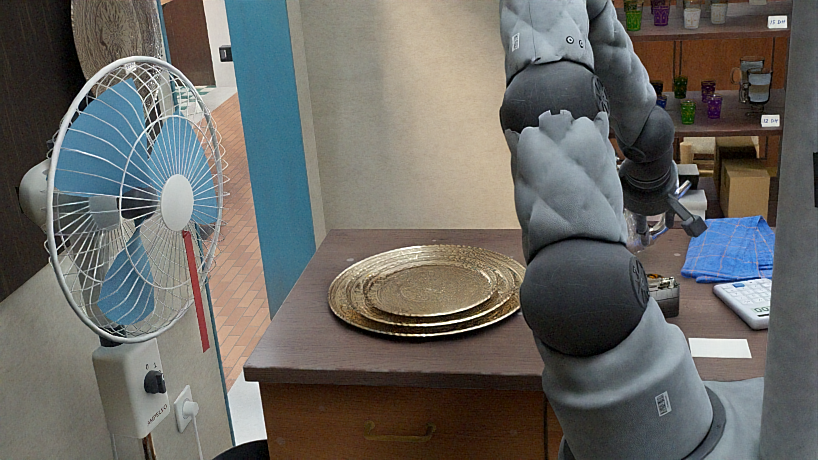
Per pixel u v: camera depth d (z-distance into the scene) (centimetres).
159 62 146.5
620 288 86.4
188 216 147.3
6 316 165.4
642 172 130.3
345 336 158.8
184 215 146.2
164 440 226.0
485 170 340.4
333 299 169.1
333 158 348.8
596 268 86.5
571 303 86.3
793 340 84.2
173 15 718.1
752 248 171.6
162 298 224.9
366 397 153.0
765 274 166.0
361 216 355.9
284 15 314.2
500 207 344.8
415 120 337.8
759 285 160.9
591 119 92.7
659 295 154.4
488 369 145.9
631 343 87.8
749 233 176.7
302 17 330.5
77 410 188.0
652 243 176.4
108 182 140.5
